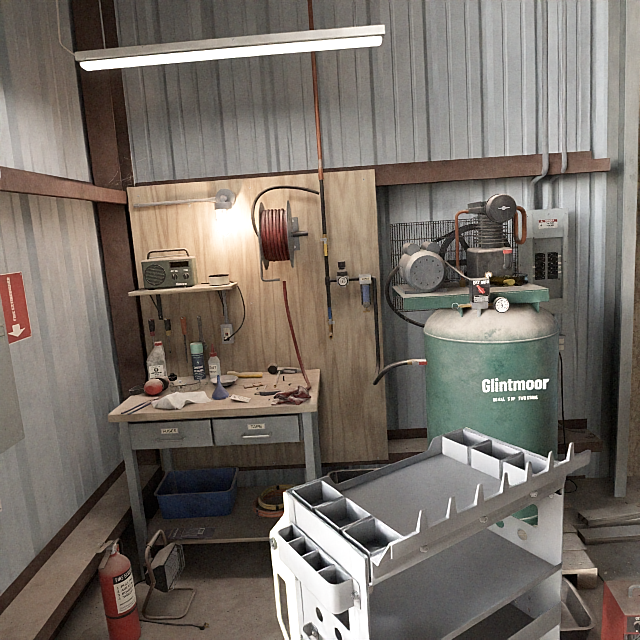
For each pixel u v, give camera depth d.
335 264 2.858
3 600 1.915
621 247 2.954
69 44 2.713
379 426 3.009
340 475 2.528
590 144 2.941
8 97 2.176
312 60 2.674
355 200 2.797
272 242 2.514
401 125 2.935
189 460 3.079
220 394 2.530
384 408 2.990
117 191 2.722
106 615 2.158
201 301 2.914
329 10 2.843
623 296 2.864
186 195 2.817
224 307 2.883
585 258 3.032
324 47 2.035
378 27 1.987
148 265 2.730
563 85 2.666
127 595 2.157
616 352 3.080
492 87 2.893
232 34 2.879
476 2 2.815
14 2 2.217
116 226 2.878
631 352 2.916
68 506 2.426
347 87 2.909
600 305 3.076
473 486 1.397
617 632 1.792
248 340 2.945
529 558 1.471
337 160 2.978
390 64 2.882
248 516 2.737
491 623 1.515
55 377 2.394
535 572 1.410
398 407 3.218
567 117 2.902
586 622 2.057
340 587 1.063
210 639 2.194
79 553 2.256
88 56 2.034
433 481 1.439
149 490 2.906
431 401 2.464
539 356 2.209
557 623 1.427
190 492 2.999
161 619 2.323
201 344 2.873
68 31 2.704
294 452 3.052
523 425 2.238
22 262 2.187
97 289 2.922
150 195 2.822
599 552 2.578
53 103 2.506
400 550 0.975
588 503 3.025
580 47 2.838
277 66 2.901
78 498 2.519
